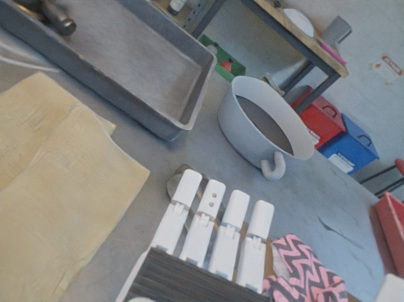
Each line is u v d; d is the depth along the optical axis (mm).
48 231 294
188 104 589
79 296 295
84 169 364
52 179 325
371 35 2236
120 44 599
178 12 2056
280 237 528
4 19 439
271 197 587
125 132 466
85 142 383
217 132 617
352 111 2549
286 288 412
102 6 649
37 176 316
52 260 290
